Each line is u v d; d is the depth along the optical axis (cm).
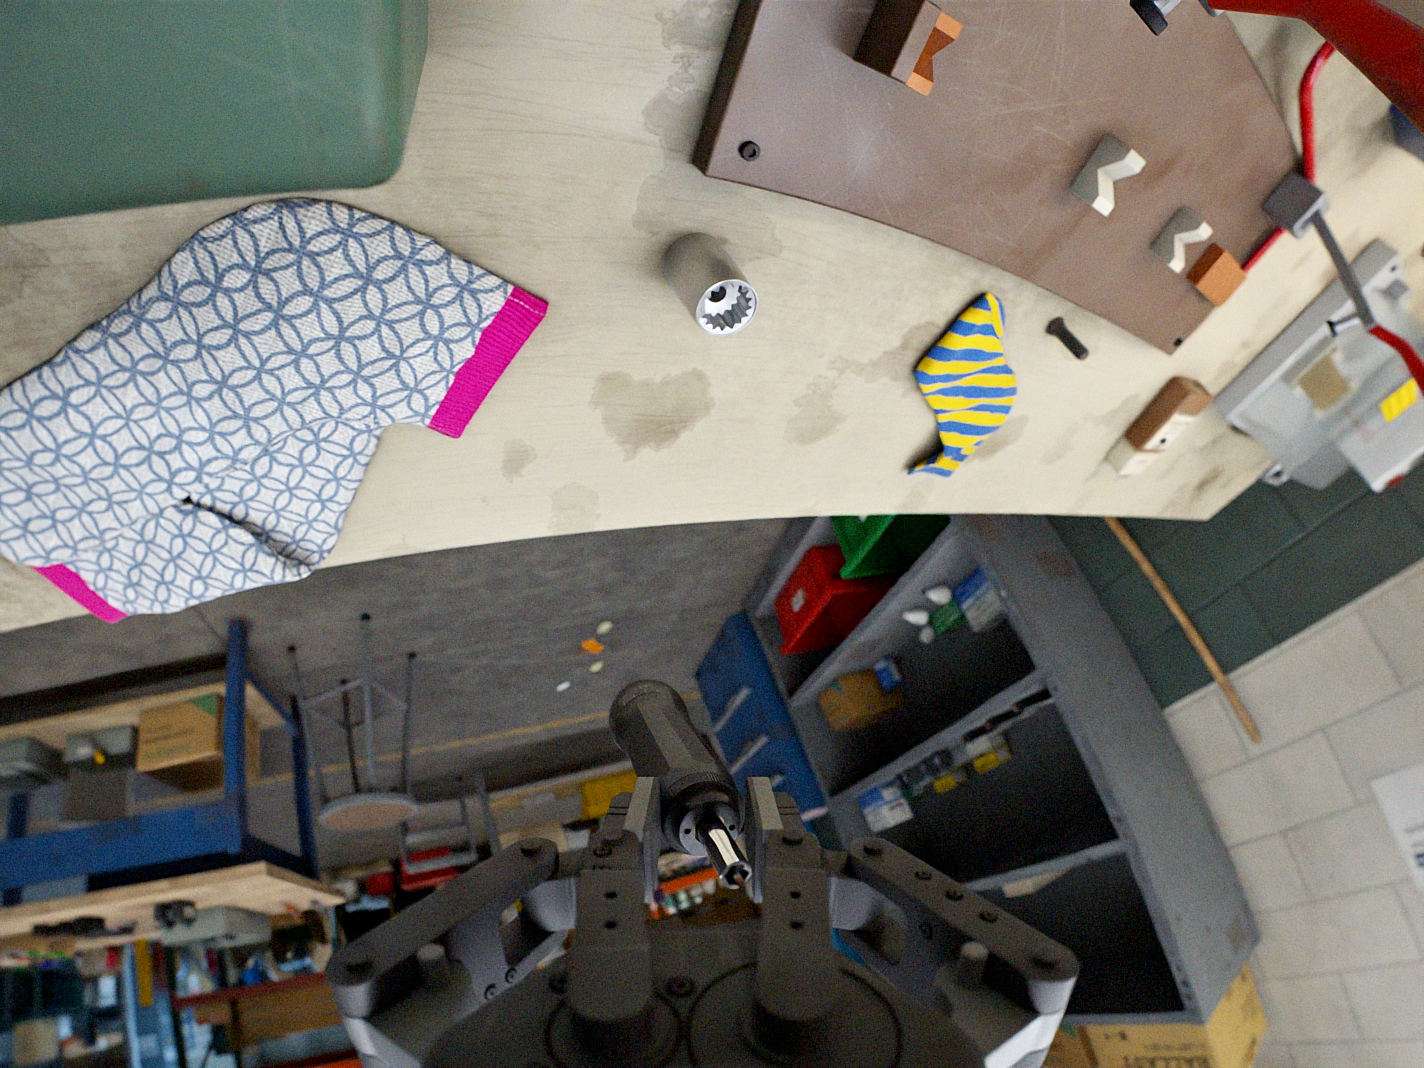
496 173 16.0
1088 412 43.5
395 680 206.6
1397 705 74.3
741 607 258.4
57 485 16.2
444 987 8.3
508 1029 6.9
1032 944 8.5
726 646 269.4
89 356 13.3
